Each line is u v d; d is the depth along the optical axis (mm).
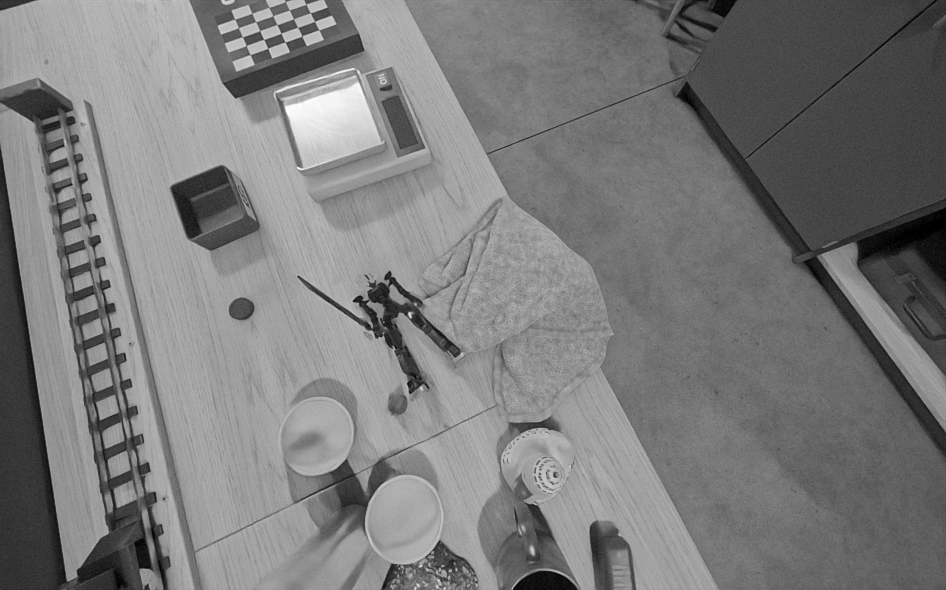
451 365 469
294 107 510
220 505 425
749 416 1204
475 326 433
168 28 604
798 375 1241
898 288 1155
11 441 413
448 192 533
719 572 1088
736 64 1225
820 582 1085
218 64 535
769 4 1068
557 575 408
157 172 535
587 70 1560
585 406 458
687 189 1419
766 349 1262
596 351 476
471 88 1528
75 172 512
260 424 448
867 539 1116
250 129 556
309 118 506
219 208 517
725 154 1462
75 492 426
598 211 1389
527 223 468
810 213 1201
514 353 445
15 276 491
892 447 1185
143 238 508
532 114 1499
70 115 544
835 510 1135
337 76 514
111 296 474
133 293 486
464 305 429
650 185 1421
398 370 467
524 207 1390
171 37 599
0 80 573
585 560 415
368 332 433
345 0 625
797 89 1091
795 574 1089
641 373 1235
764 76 1160
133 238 508
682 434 1187
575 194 1407
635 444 448
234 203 520
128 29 602
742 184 1427
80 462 434
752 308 1299
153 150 544
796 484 1153
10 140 546
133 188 528
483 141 1462
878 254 1183
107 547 372
